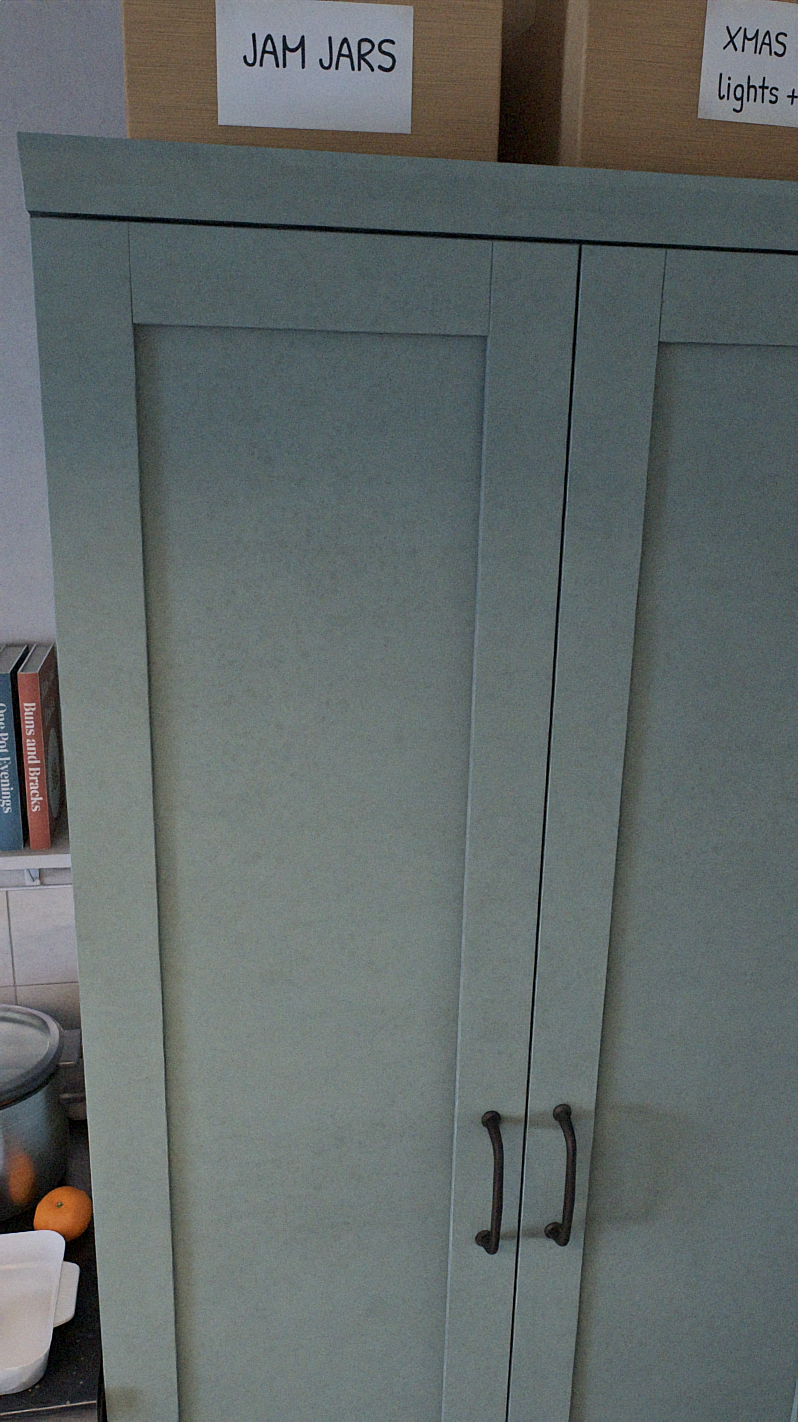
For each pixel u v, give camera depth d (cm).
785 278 98.2
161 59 96.7
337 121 99.2
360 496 97.6
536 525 100.4
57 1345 123.1
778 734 111.6
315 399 94.7
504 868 109.4
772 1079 123.6
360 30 97.4
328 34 97.2
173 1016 108.4
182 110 97.9
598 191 91.4
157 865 103.8
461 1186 119.1
